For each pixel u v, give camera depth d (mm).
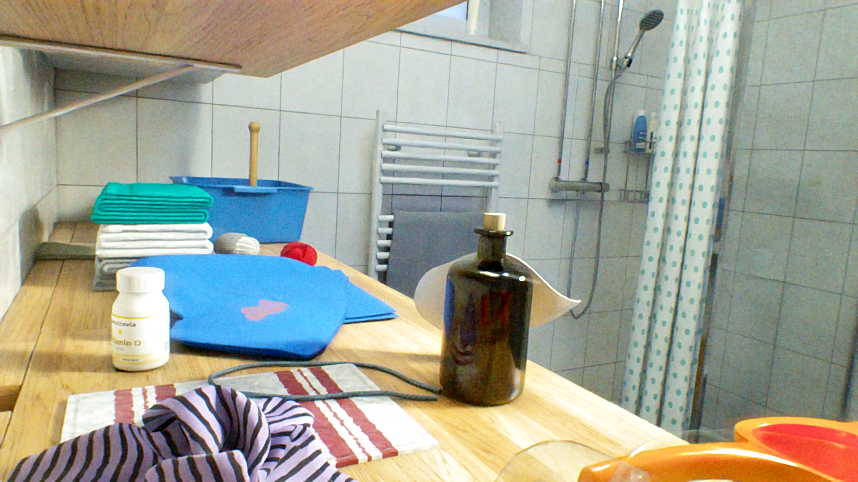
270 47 523
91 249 1146
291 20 410
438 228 2000
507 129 2215
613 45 2406
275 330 703
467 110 2118
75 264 1047
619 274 2624
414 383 585
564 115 2313
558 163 2340
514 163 2254
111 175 1606
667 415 1691
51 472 381
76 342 648
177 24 448
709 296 1566
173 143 1669
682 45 1658
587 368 2615
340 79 1875
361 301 868
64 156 1547
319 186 1895
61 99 1525
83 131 1559
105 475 378
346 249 1972
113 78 1574
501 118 2195
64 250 1123
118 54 591
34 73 1071
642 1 2447
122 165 1615
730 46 1527
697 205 1600
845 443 356
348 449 442
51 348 625
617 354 2696
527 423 515
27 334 664
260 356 641
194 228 915
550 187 2286
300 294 855
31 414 474
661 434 510
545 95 2277
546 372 647
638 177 2590
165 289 698
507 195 2261
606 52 2394
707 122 1573
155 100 1630
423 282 659
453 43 2051
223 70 699
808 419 372
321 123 1867
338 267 1174
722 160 1594
